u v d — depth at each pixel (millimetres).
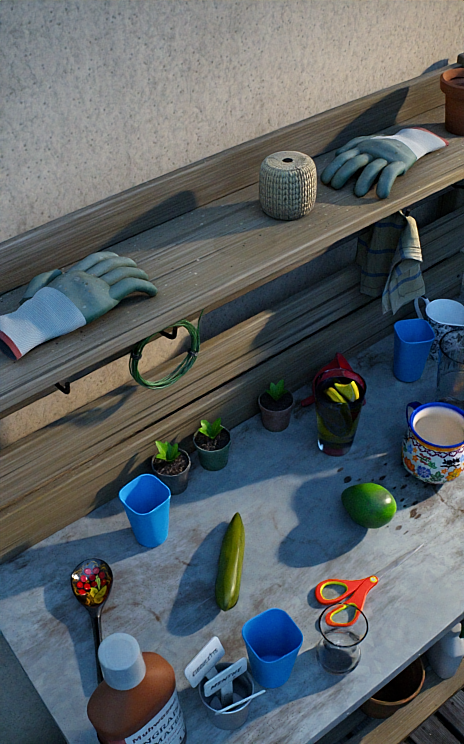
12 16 760
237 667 836
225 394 1192
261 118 1037
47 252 905
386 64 1121
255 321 1141
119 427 1087
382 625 965
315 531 1088
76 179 919
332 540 1073
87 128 889
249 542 1086
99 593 1039
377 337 1371
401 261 1139
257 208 994
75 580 1050
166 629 996
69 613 1028
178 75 920
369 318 1320
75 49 823
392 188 1001
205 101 966
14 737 1569
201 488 1171
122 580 1060
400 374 1287
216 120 994
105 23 826
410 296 1208
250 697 804
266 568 1051
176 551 1089
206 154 1016
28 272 905
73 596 1048
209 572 1056
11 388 774
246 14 927
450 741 1638
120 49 855
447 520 1075
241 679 882
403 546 1052
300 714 889
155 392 1091
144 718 732
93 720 729
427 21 1121
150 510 1113
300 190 927
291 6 959
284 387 1279
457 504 1094
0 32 763
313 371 1306
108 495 1158
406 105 1140
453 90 1051
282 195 934
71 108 861
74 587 1039
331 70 1063
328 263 1306
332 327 1282
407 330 1279
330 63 1054
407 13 1087
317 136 1064
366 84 1120
